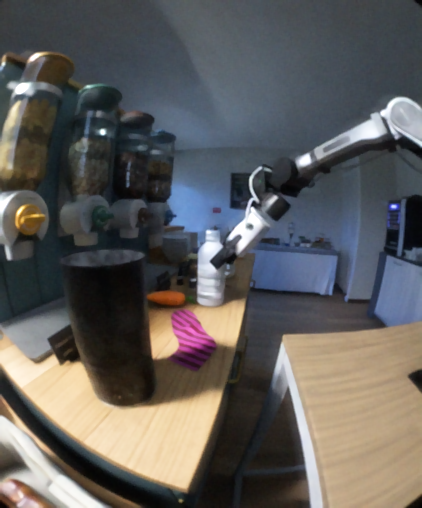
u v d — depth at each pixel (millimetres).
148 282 706
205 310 518
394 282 1561
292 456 567
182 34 792
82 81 1141
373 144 212
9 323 295
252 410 948
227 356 330
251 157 3294
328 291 2719
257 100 1706
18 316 326
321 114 1719
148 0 421
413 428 66
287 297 2811
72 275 159
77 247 545
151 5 471
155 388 235
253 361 1448
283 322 2080
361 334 308
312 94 1381
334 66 876
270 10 497
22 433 77
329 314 2185
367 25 300
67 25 413
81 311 165
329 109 1562
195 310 516
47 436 321
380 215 2188
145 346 212
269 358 1474
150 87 1482
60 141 411
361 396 161
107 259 253
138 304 198
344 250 2910
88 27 519
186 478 104
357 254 2379
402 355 207
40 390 173
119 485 258
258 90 1510
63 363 243
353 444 96
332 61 826
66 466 90
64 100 368
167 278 669
